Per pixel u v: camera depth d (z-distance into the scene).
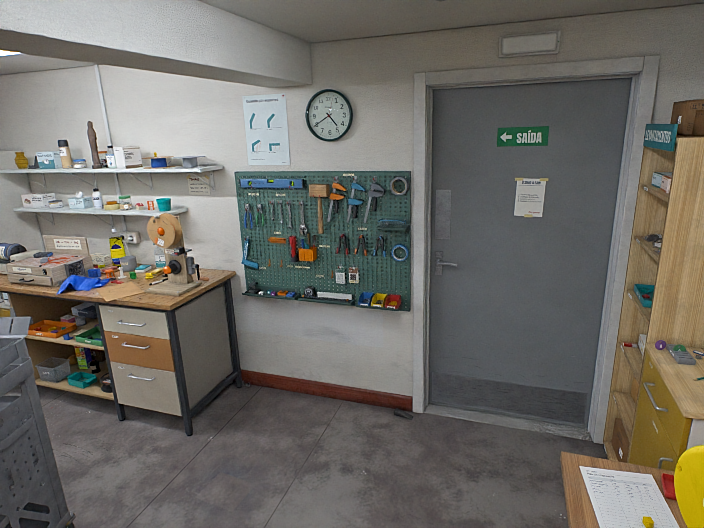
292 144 2.828
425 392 3.061
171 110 3.045
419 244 2.721
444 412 3.033
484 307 2.822
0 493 1.800
